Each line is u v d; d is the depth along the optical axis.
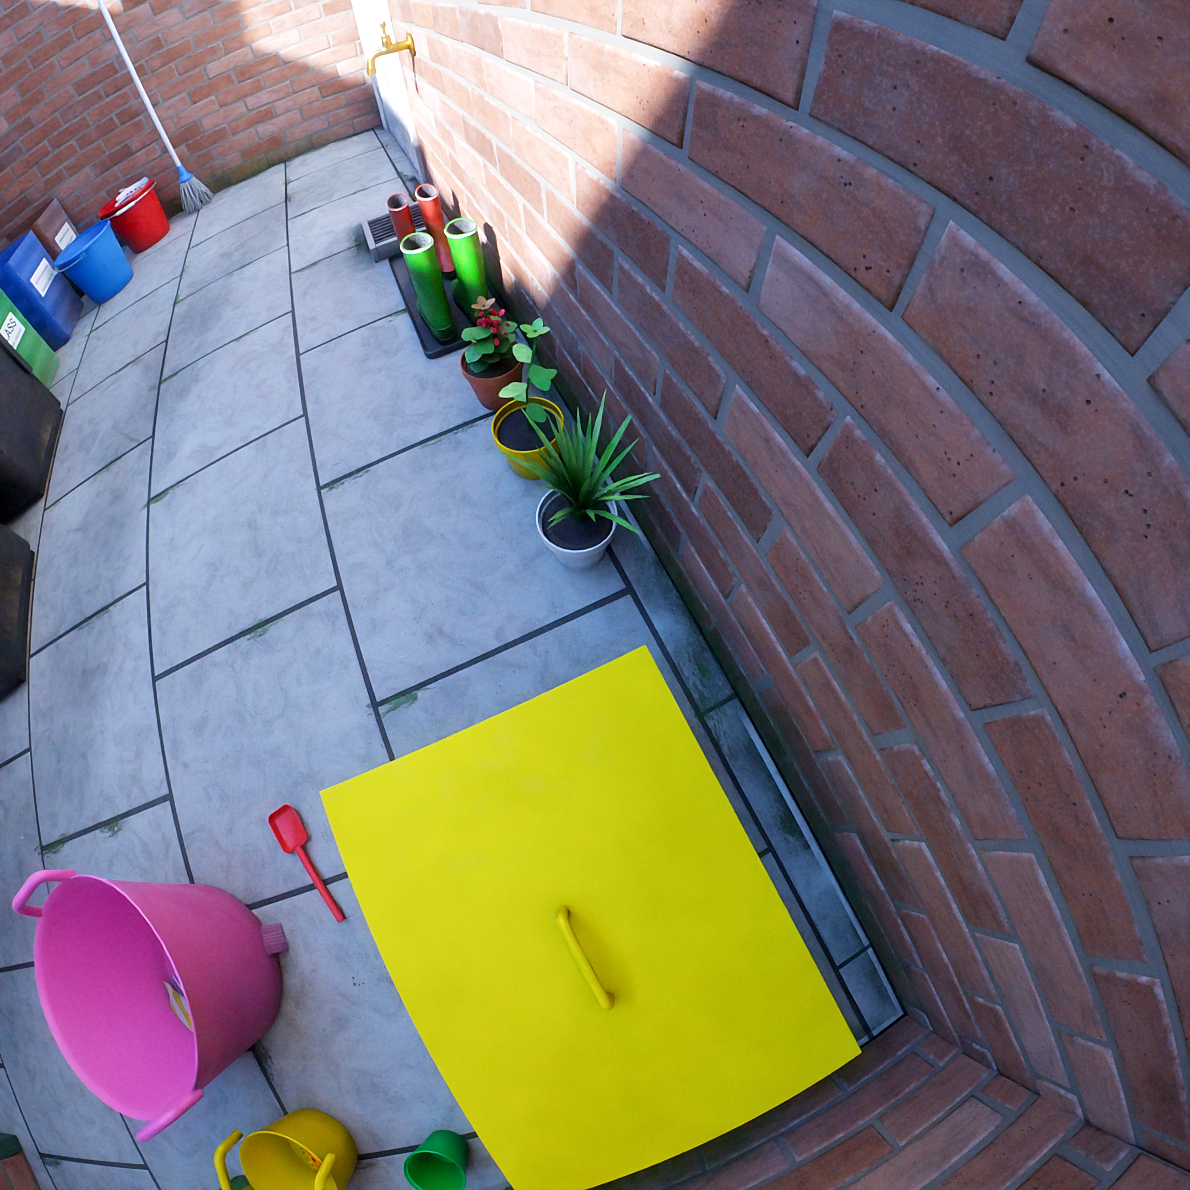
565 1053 0.447
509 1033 0.457
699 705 0.746
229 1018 0.400
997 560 0.234
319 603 0.813
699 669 0.767
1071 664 0.202
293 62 1.340
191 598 0.816
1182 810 0.140
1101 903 0.197
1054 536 0.194
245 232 1.409
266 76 1.330
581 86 0.376
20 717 0.692
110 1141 0.338
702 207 0.336
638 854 0.551
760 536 0.498
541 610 0.810
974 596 0.262
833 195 0.225
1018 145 0.123
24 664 0.733
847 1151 0.332
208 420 1.003
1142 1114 0.127
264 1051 0.497
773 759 0.732
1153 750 0.157
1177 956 0.135
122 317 1.257
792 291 0.300
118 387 1.092
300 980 0.558
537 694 0.755
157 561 0.849
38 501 0.930
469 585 0.827
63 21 0.604
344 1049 0.517
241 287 1.238
